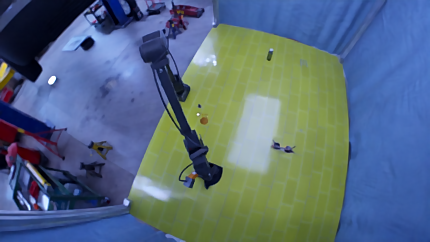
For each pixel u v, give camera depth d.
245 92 0.978
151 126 1.864
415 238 0.211
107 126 1.883
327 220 0.667
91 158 1.709
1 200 1.261
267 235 0.666
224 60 1.087
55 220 0.277
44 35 0.620
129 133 1.836
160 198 0.750
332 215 0.675
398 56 0.481
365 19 0.704
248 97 0.964
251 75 1.029
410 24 0.362
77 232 0.338
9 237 0.114
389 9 0.489
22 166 0.821
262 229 0.679
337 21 0.851
